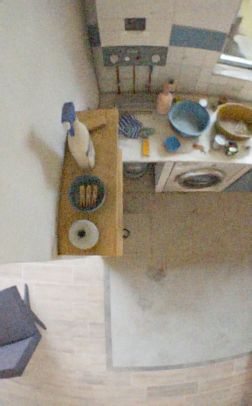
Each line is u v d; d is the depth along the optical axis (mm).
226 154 1357
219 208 2186
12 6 243
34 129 470
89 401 1683
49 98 546
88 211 619
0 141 330
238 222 2152
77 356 1821
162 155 1359
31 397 1651
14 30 290
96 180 669
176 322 1919
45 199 558
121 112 1408
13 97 354
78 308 1944
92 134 734
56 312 1928
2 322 1539
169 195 2214
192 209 2181
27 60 380
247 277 2016
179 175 1771
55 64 555
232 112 1394
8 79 322
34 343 1494
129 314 1938
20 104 387
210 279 2017
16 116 378
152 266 2049
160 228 2135
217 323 1909
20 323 1558
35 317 1795
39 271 2021
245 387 1696
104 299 1970
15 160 391
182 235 2119
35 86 446
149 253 2077
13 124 370
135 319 1926
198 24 870
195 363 1807
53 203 620
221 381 1739
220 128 1313
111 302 1964
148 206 2185
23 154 424
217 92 1437
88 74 1047
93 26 894
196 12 789
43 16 393
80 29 774
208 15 796
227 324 1903
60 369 1776
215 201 2203
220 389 1711
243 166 1520
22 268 2024
